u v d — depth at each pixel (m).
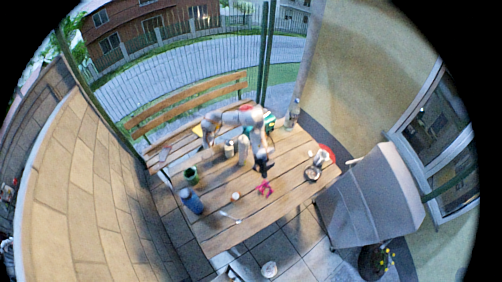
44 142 0.235
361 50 0.571
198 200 0.714
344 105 1.152
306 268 1.326
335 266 1.305
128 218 0.887
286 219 1.550
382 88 0.656
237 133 2.040
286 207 0.842
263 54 1.470
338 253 1.362
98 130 0.865
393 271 1.135
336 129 1.435
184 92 1.256
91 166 0.653
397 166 0.558
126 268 0.572
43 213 0.203
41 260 0.125
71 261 0.262
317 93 1.359
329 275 1.272
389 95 0.632
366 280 1.116
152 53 5.085
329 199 1.287
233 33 5.980
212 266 1.367
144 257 0.810
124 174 1.151
